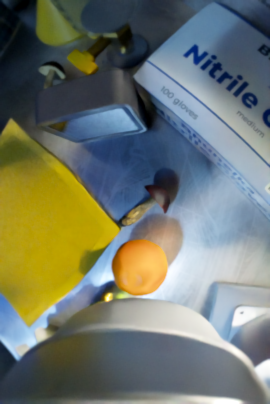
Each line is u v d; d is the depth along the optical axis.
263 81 0.165
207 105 0.177
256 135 0.170
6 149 0.292
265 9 0.149
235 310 0.232
